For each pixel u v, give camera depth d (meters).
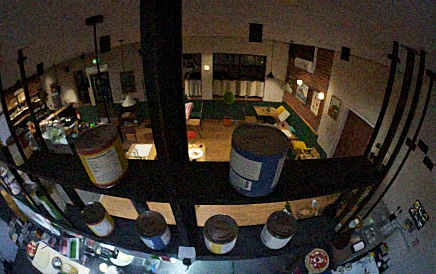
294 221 0.703
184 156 0.590
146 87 0.289
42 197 0.589
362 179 0.476
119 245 0.696
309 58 3.725
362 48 0.927
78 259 1.192
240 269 1.422
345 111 2.606
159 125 0.330
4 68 0.337
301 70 4.259
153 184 0.491
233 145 0.433
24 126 4.092
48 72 4.746
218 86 5.680
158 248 0.695
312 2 0.344
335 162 0.573
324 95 3.275
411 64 0.285
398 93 1.266
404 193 1.103
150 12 0.217
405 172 1.150
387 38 0.336
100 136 0.441
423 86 0.778
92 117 6.100
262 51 4.975
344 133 2.753
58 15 0.240
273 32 1.763
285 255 1.514
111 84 5.423
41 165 0.492
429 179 0.695
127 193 0.450
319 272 1.226
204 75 5.422
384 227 1.106
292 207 2.126
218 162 0.588
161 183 0.496
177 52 0.411
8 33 0.108
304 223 0.828
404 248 0.768
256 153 0.383
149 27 0.232
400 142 0.369
